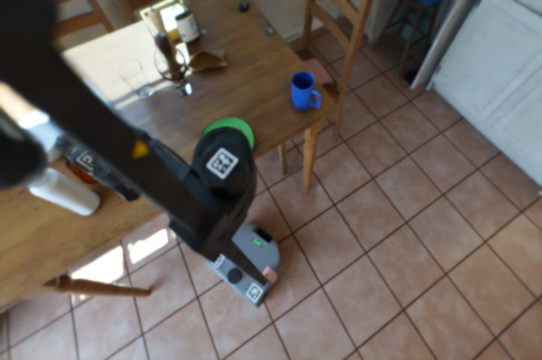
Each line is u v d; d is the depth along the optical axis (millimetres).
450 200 1513
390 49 2075
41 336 1298
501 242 1400
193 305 1327
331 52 2088
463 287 1313
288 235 1466
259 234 1363
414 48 2069
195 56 1007
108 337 1282
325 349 1223
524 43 1239
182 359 1229
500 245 1394
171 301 1340
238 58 1009
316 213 1512
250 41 1049
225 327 1279
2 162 211
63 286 849
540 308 1263
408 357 1197
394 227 1458
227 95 928
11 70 122
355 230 1460
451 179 1569
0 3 110
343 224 1478
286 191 1580
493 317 1253
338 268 1377
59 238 725
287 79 950
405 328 1246
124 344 1266
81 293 924
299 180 1608
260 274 988
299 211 1522
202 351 1239
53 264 695
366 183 1583
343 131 1752
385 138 1714
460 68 1558
